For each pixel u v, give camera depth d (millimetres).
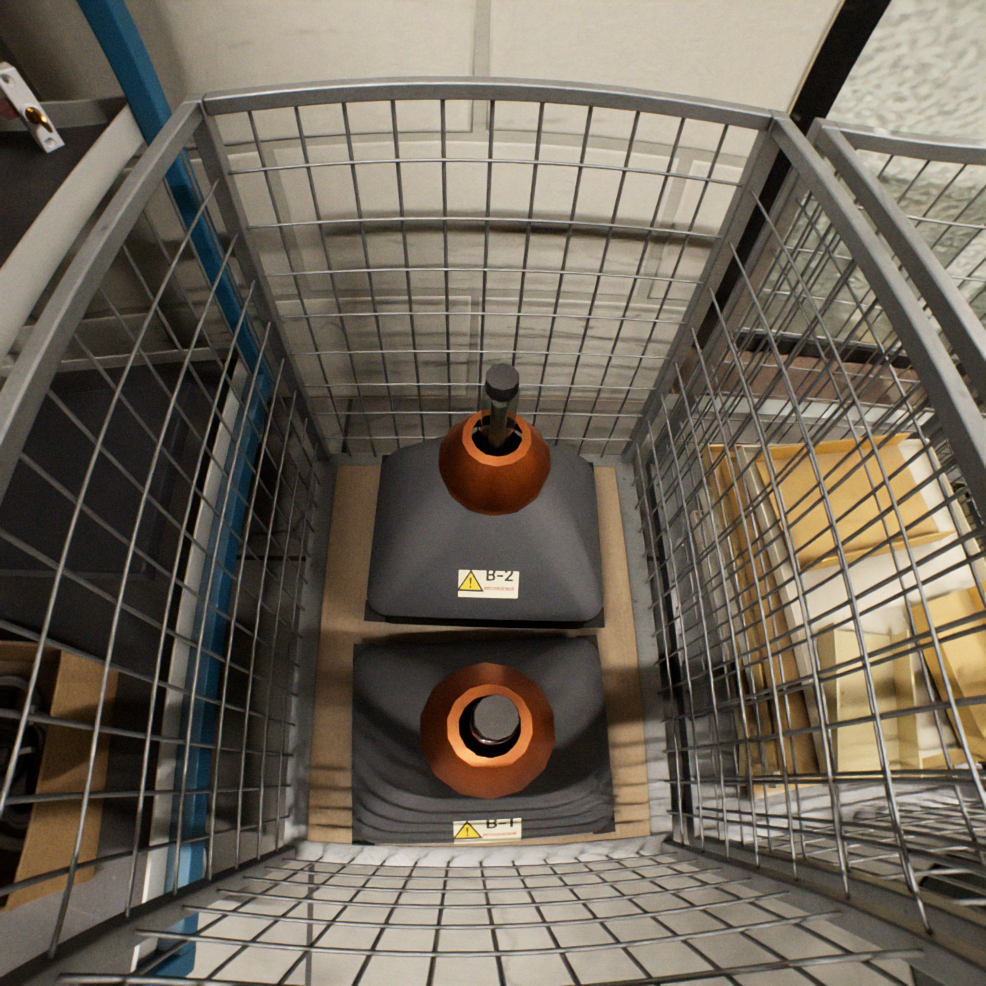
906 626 523
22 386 192
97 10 318
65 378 700
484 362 824
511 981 528
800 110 547
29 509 571
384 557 581
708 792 567
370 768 476
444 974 530
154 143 281
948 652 492
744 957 536
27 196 348
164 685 319
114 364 706
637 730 597
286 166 369
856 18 460
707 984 523
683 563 698
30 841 360
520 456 465
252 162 511
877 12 455
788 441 884
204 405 678
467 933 554
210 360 713
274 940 539
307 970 525
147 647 533
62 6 365
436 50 417
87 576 555
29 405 195
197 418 668
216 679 558
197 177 518
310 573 680
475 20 394
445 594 578
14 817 429
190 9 371
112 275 625
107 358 694
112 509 575
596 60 423
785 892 299
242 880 384
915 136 326
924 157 334
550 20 392
